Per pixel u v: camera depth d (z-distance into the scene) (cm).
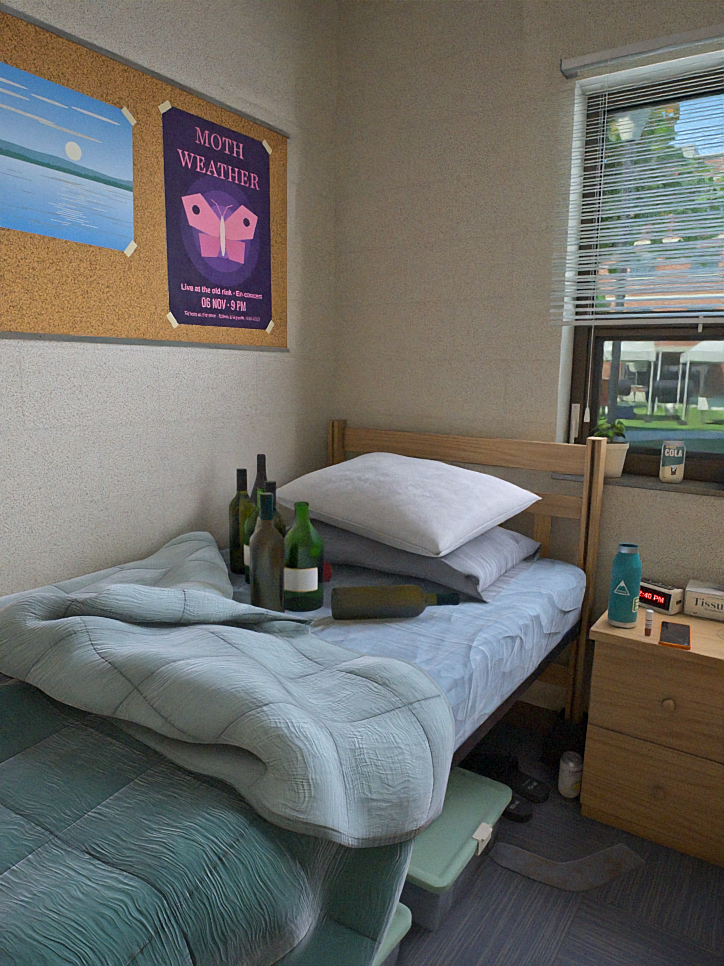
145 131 168.8
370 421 243.2
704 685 151.6
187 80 178.7
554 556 209.2
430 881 134.6
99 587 146.2
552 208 194.5
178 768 86.7
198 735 86.9
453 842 147.0
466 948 134.8
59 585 152.7
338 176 236.7
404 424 234.9
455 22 203.4
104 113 158.4
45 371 155.1
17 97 140.6
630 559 162.3
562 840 167.9
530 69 192.3
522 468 203.0
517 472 212.6
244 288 205.0
